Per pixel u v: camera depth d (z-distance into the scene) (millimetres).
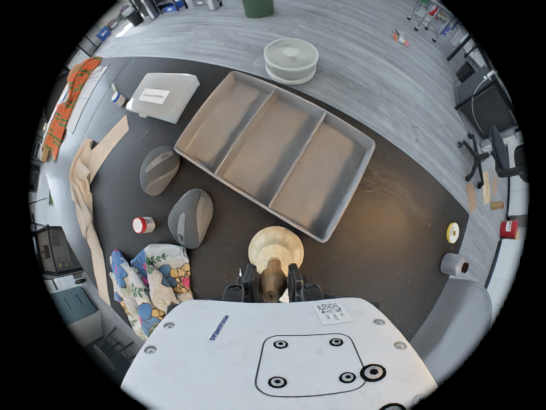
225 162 272
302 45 936
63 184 311
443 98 1086
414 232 280
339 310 68
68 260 519
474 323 213
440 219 280
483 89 571
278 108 302
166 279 271
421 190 287
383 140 297
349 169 290
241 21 1190
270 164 293
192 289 280
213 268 283
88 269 283
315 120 299
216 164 295
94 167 306
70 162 317
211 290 280
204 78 316
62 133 323
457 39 999
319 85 1094
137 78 328
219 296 106
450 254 255
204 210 268
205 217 269
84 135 322
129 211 295
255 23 1180
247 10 1090
